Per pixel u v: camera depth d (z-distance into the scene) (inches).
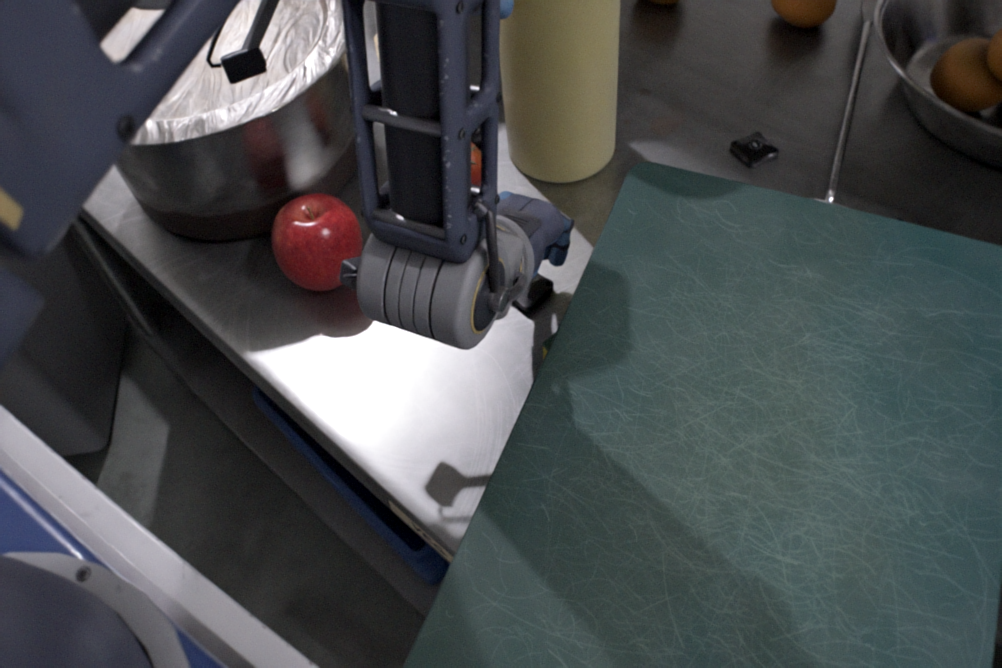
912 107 32.55
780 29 37.44
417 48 15.23
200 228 31.21
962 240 23.22
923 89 29.62
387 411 26.95
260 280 30.80
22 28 6.25
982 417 19.82
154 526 61.78
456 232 17.31
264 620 56.82
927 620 17.08
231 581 58.72
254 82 28.34
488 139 17.58
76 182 7.22
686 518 19.02
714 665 17.00
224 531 61.13
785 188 31.40
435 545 25.06
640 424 20.60
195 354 60.49
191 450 65.57
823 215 24.21
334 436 26.54
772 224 24.16
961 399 20.18
